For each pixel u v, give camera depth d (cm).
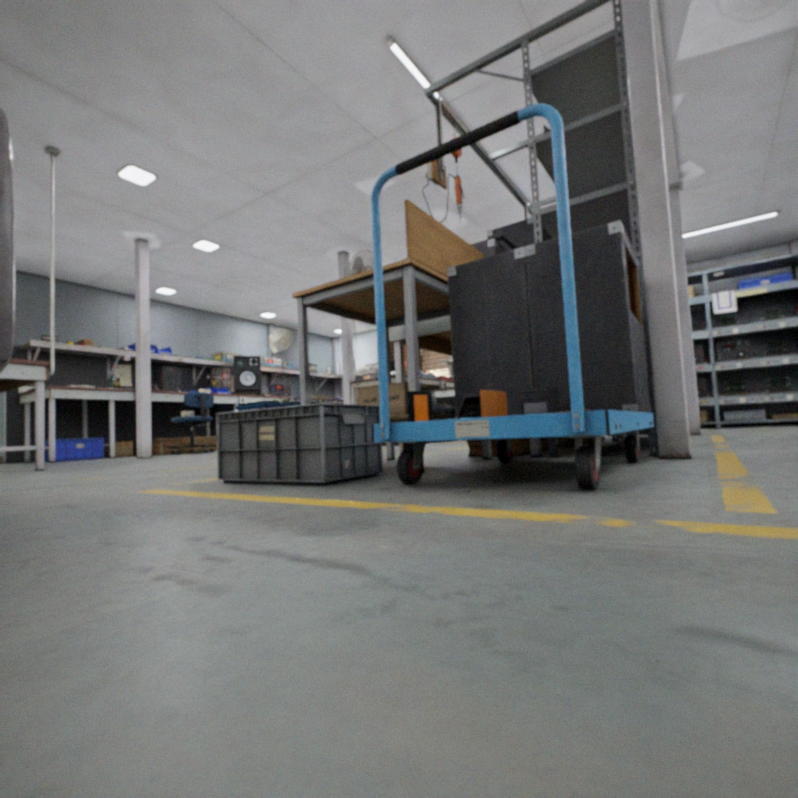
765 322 541.1
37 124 302.3
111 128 309.5
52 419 492.2
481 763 20.6
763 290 542.7
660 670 27.5
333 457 141.2
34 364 311.5
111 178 367.4
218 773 20.7
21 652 34.1
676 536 58.5
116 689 28.3
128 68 260.8
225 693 27.2
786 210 484.1
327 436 139.5
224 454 161.0
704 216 489.1
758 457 160.9
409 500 99.8
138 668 30.8
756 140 358.0
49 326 569.9
